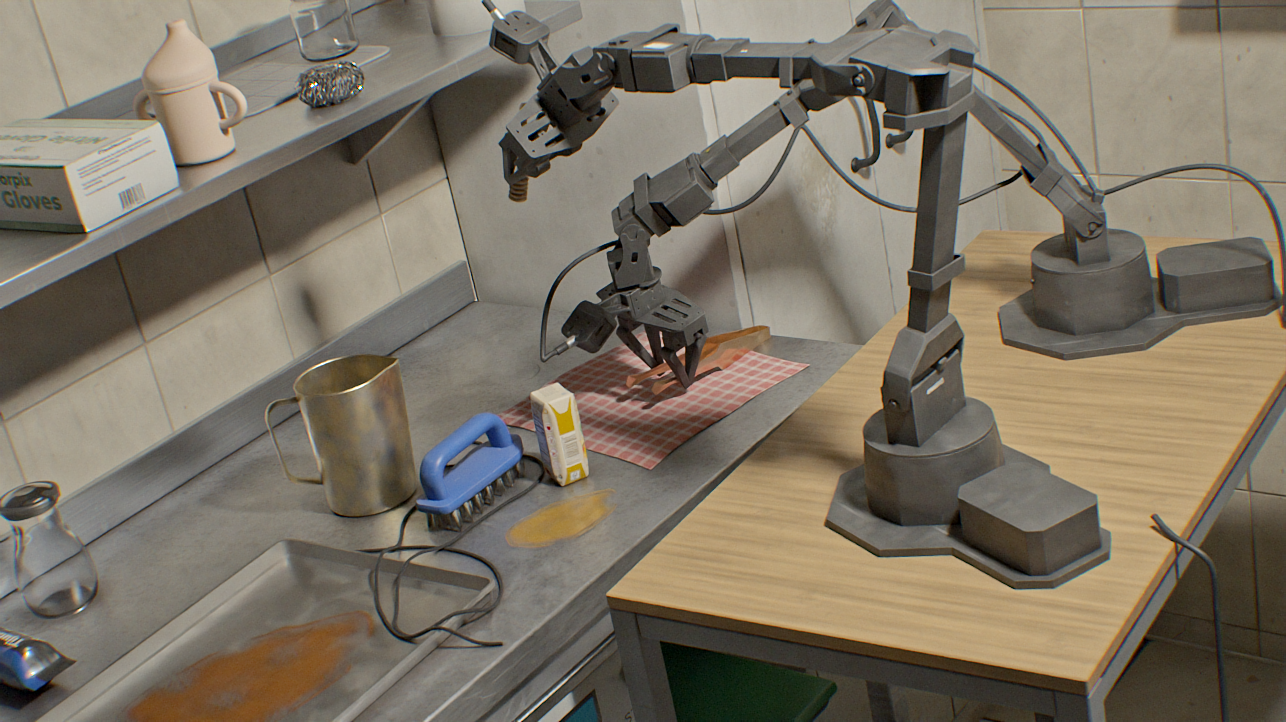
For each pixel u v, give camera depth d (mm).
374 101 1917
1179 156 2672
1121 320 1998
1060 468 1776
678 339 2054
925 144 1573
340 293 2380
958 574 1641
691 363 2111
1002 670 1508
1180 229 2723
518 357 2345
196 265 2194
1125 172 2735
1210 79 2593
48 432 2058
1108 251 1987
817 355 2176
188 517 2108
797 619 1625
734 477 1888
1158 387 1887
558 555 1862
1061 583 1594
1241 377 1872
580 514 1929
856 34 1626
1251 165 2613
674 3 2145
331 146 2341
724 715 2335
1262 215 2636
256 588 1917
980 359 2026
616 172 2317
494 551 1895
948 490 1688
